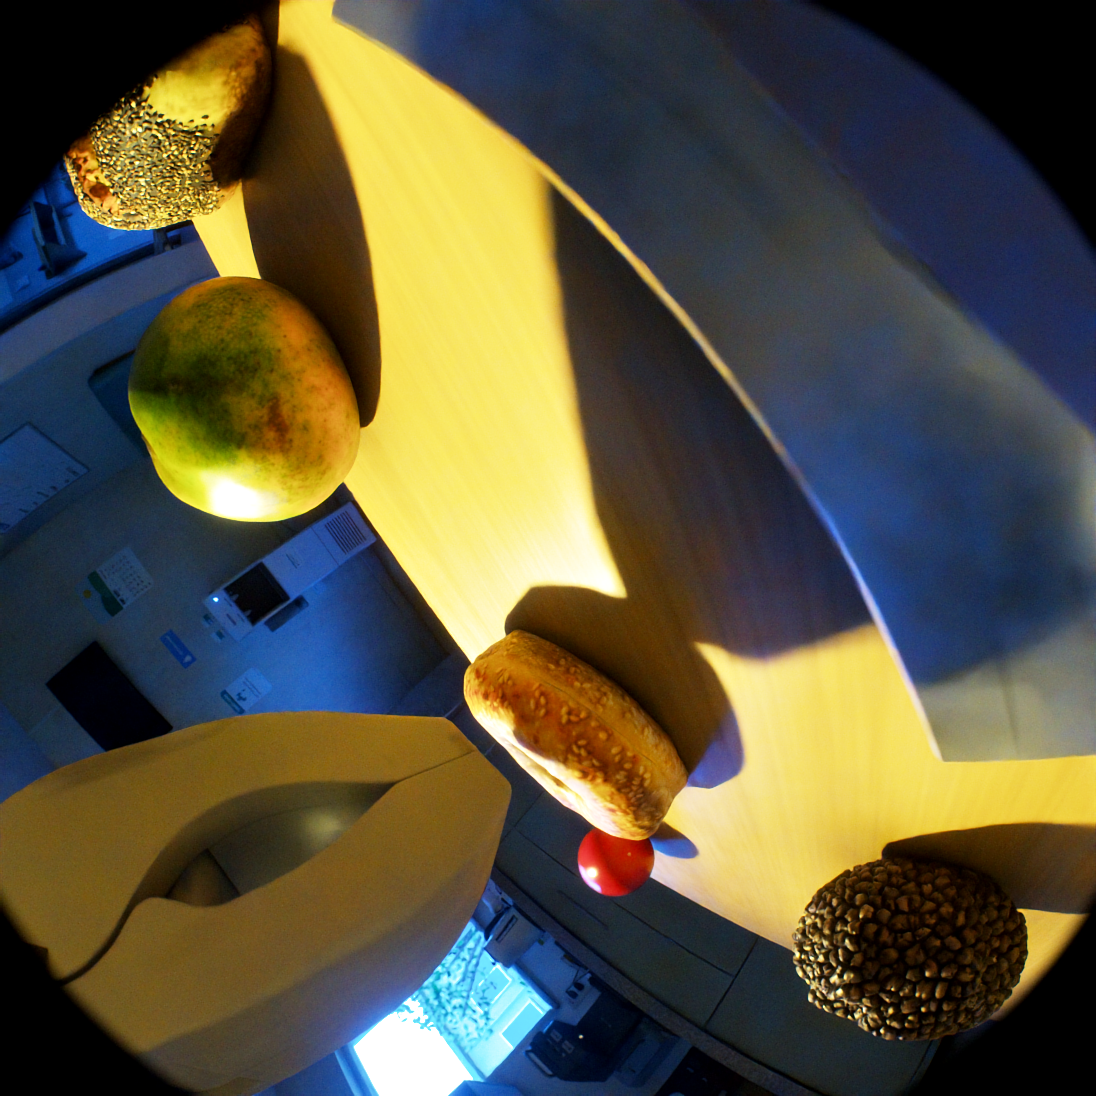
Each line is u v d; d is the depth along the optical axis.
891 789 0.079
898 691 0.065
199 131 0.057
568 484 0.091
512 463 0.099
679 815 0.177
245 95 0.056
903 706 0.066
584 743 0.110
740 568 0.074
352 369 0.120
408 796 0.083
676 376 0.060
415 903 0.063
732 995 0.698
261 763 0.076
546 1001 1.281
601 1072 0.788
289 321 0.092
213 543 2.324
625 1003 0.843
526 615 0.147
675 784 0.125
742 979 0.720
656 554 0.087
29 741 1.494
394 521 0.176
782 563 0.067
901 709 0.066
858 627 0.064
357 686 2.934
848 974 0.065
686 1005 0.722
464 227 0.064
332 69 0.051
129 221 0.078
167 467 0.093
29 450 1.041
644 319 0.057
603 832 0.224
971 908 0.058
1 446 0.866
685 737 0.127
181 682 2.184
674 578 0.087
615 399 0.070
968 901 0.060
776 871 0.150
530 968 1.379
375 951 0.056
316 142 0.067
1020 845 0.058
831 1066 0.460
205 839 0.063
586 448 0.081
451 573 0.169
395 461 0.140
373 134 0.059
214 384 0.083
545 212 0.054
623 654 0.120
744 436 0.059
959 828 0.069
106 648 1.895
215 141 0.065
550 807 1.439
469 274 0.071
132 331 1.014
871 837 0.094
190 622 2.233
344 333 0.110
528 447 0.092
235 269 0.132
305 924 0.051
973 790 0.062
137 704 1.944
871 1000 0.059
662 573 0.089
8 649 1.478
